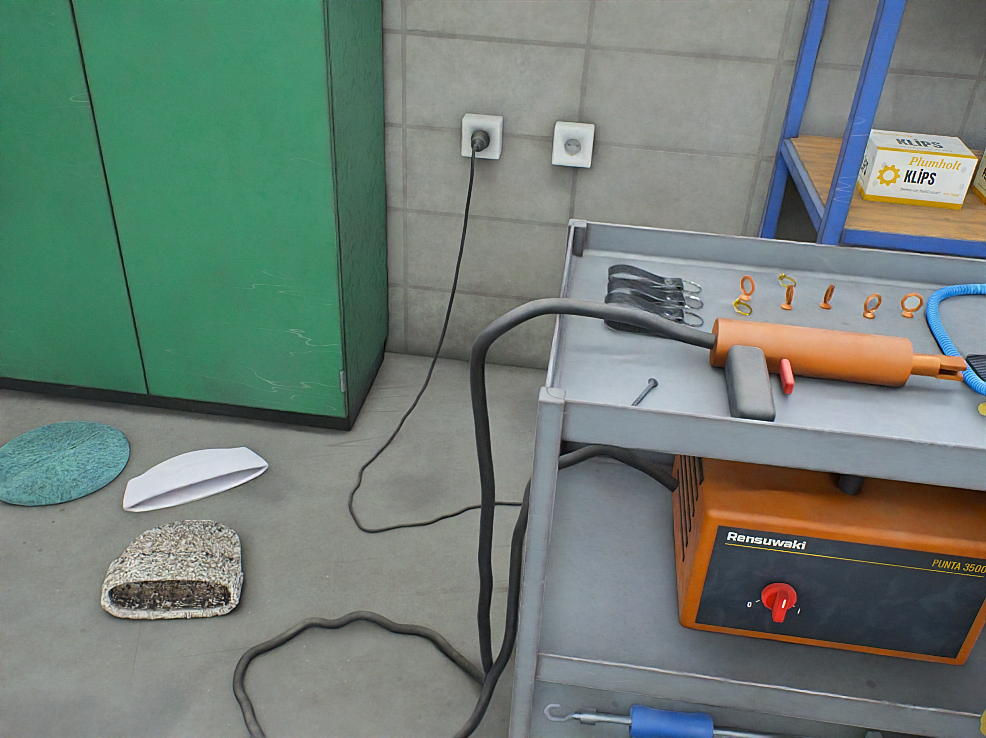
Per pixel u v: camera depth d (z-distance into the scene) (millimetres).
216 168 1615
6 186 1695
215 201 1650
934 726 869
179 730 1309
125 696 1354
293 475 1822
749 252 1045
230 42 1489
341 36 1546
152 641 1445
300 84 1510
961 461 704
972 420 800
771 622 914
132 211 1686
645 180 1927
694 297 978
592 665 890
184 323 1807
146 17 1486
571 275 1014
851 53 1735
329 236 1656
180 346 1839
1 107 1609
